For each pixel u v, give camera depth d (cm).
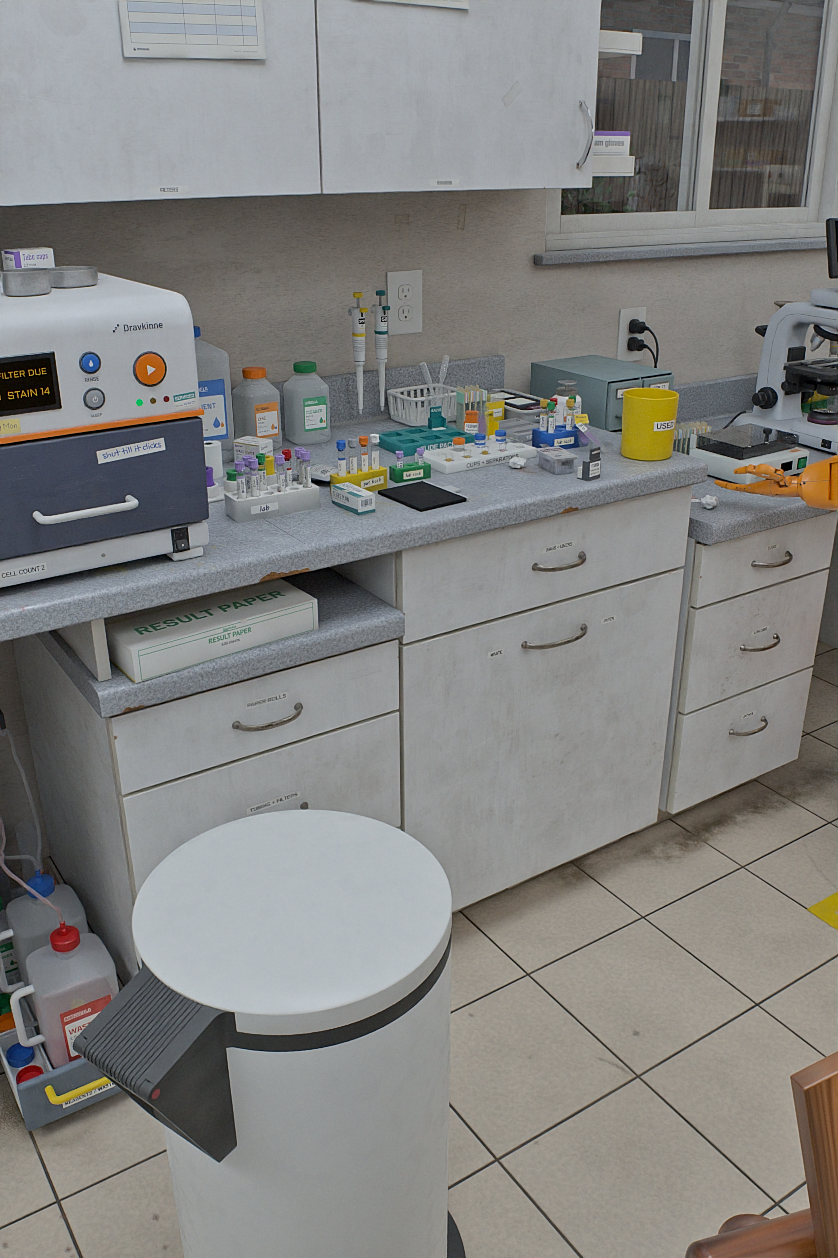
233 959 105.4
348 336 215.5
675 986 198.7
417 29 166.6
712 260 263.8
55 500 133.2
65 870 206.4
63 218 177.8
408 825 186.7
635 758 216.0
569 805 209.5
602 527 187.7
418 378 225.6
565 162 190.9
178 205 187.6
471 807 194.1
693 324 267.8
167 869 119.4
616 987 198.6
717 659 219.8
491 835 199.8
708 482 226.7
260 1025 100.8
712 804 254.3
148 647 145.7
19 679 199.9
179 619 153.8
